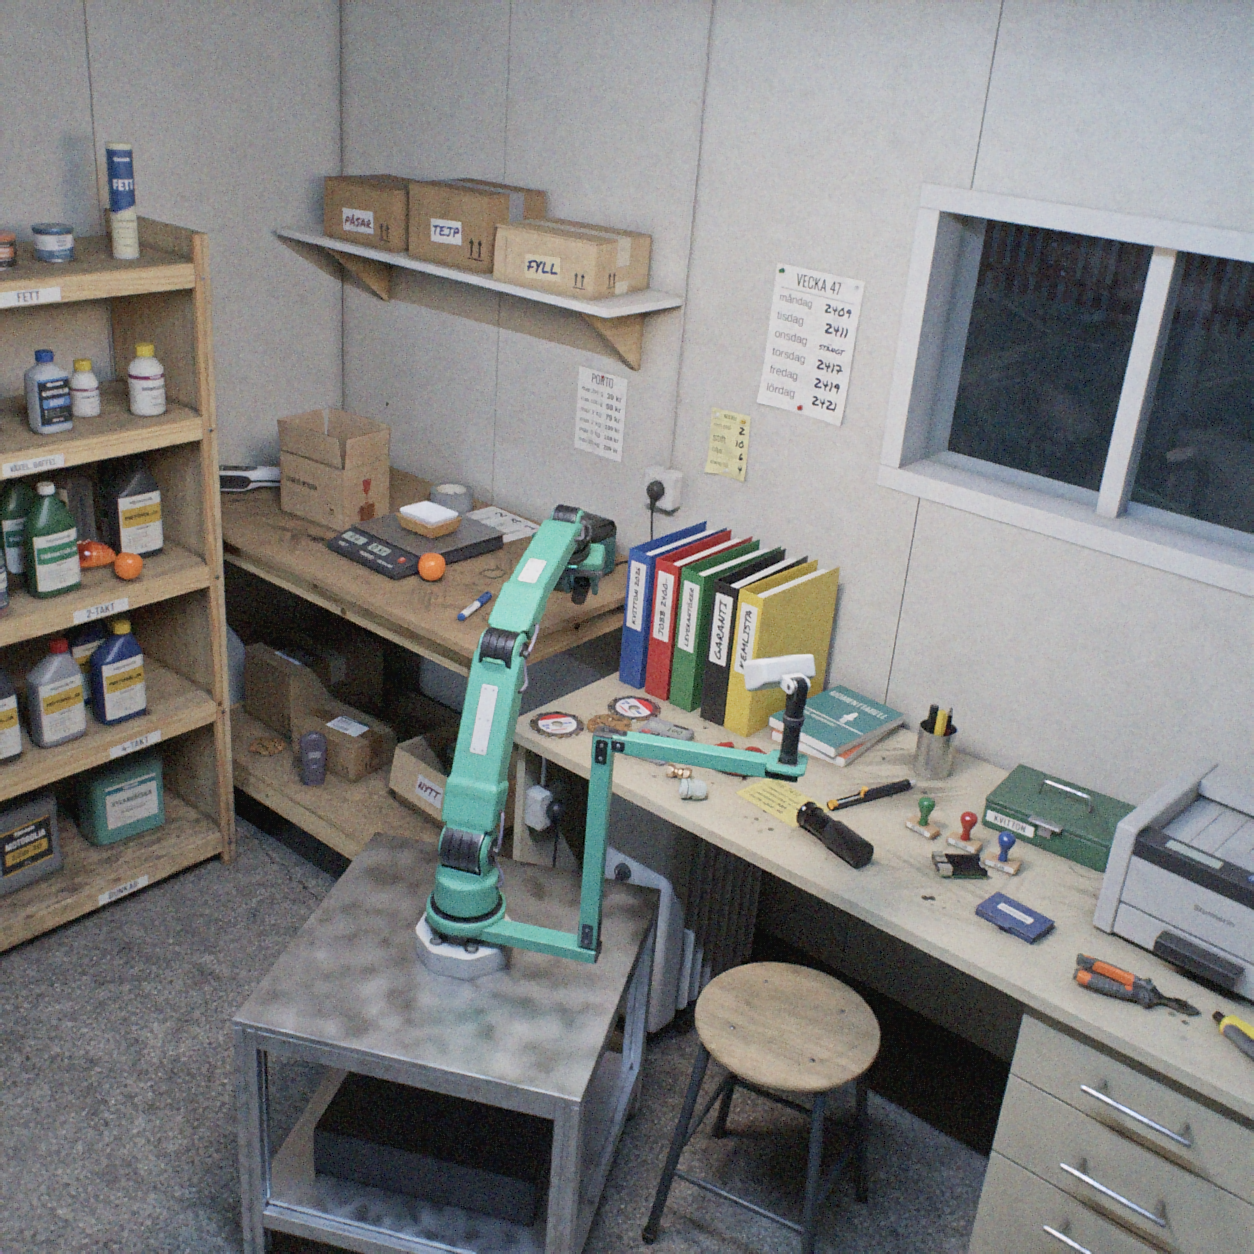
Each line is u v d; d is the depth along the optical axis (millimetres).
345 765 3506
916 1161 2823
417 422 3725
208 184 3373
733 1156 2799
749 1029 2437
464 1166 2403
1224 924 2165
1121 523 2589
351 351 3826
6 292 2671
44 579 2991
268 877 3547
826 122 2707
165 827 3543
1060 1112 2216
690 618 2865
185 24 3199
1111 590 2580
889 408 2778
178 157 3290
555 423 3394
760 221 2864
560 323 3297
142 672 3263
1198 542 2522
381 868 2672
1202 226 2306
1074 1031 2159
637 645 2984
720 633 2823
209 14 3237
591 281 2905
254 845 3672
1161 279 2443
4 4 2882
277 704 3673
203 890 3477
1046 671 2710
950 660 2844
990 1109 2974
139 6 3103
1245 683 2463
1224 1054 2064
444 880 2368
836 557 2960
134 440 2986
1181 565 2478
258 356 3641
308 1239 2540
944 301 2728
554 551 2485
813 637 2926
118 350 3290
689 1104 2471
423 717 3853
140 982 3146
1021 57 2430
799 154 2764
